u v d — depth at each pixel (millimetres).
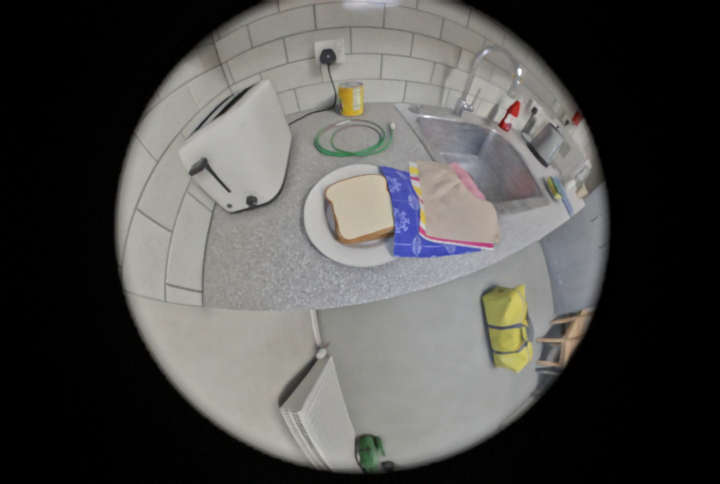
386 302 1032
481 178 555
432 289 1063
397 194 259
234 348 238
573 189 405
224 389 127
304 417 219
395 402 681
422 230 248
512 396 444
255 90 166
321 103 462
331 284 230
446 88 428
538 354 611
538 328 769
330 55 269
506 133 485
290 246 253
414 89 444
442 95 461
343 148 353
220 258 238
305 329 752
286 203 289
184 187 192
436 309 999
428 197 290
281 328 515
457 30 171
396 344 903
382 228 233
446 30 186
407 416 600
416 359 844
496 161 534
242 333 294
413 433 483
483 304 984
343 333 938
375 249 239
